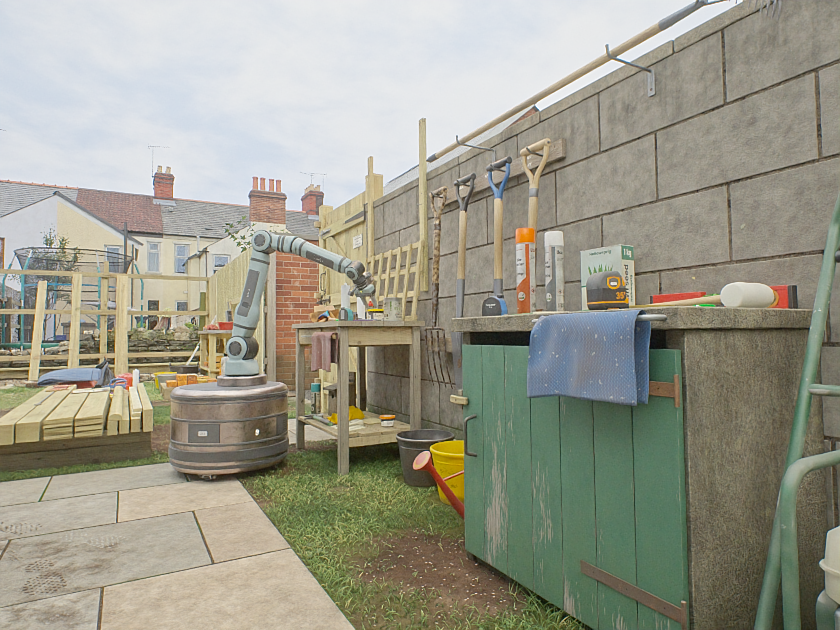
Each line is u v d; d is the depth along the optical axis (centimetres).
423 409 298.0
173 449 261.7
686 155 159.6
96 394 392.2
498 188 240.2
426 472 243.6
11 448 277.9
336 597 142.3
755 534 111.6
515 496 144.3
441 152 249.0
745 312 111.6
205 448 254.4
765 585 97.3
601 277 123.1
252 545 178.9
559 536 129.6
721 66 150.6
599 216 189.2
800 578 119.3
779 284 136.6
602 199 187.7
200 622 131.4
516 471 144.0
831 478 126.0
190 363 1031.4
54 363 951.5
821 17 129.0
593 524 120.3
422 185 296.6
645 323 105.4
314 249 277.6
